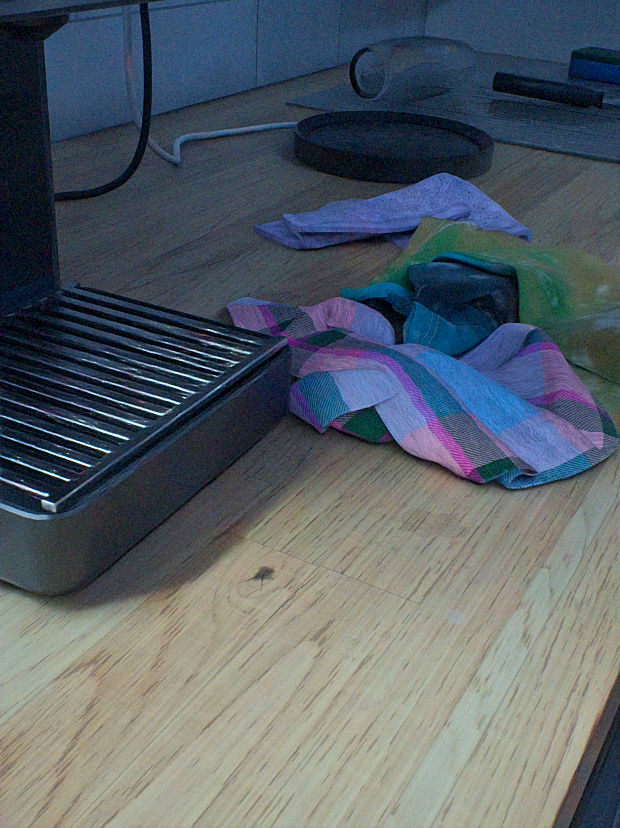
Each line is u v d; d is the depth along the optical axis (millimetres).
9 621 348
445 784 296
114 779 291
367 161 844
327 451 459
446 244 647
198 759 299
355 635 351
